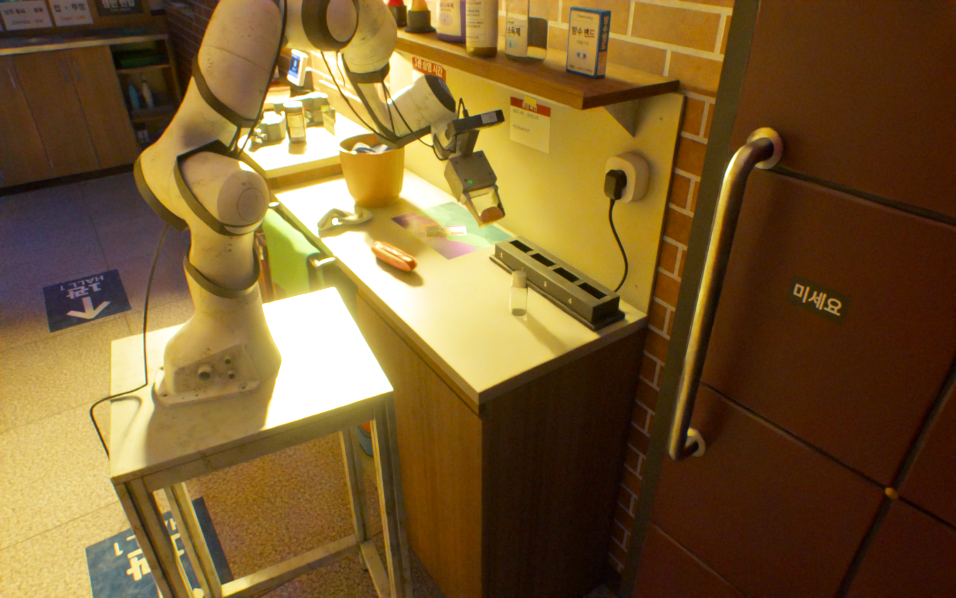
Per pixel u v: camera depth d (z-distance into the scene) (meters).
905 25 0.618
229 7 0.900
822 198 0.739
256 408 1.043
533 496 1.370
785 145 0.752
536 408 1.231
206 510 2.017
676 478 1.094
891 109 0.652
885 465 0.787
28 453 2.221
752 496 0.974
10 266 3.392
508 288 1.405
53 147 4.231
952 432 0.712
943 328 0.683
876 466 0.797
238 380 1.081
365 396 1.071
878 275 0.718
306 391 1.081
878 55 0.645
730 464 0.987
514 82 1.102
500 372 1.152
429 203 1.807
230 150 0.939
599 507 1.582
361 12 1.069
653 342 1.341
